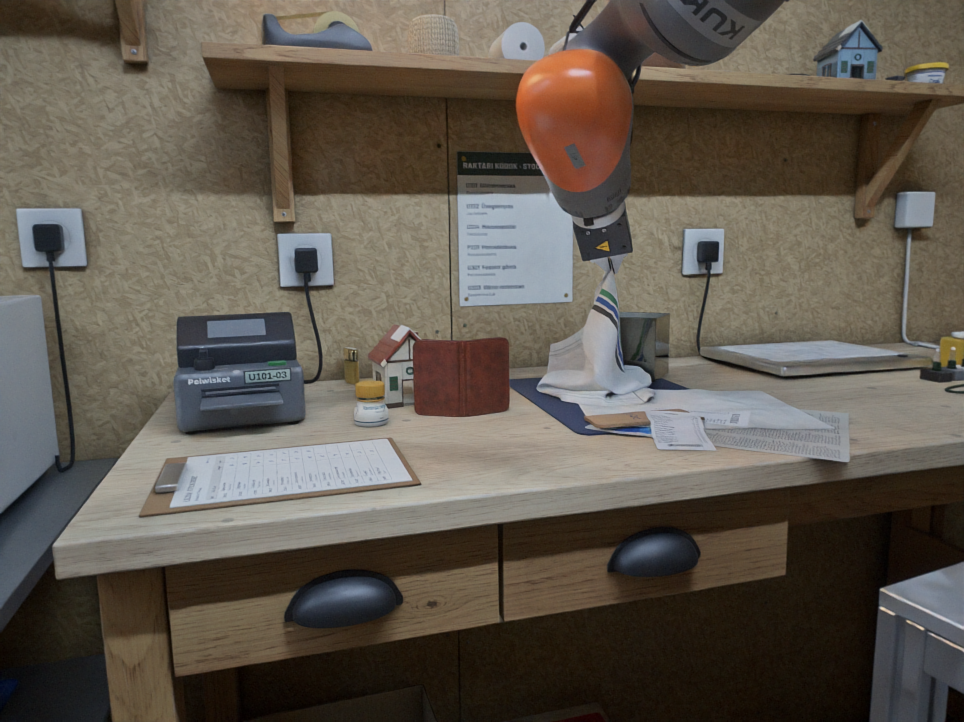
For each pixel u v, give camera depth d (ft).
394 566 2.050
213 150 3.485
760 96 3.850
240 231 3.575
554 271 4.060
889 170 4.314
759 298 4.471
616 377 3.240
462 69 3.170
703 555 2.341
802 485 2.472
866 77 3.962
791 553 4.844
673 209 4.215
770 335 4.535
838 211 4.536
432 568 2.083
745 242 4.383
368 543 2.018
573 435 2.632
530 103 2.451
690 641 4.721
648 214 4.176
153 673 1.939
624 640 4.576
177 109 3.415
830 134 4.435
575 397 3.119
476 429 2.740
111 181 3.384
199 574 1.901
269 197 3.588
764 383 3.525
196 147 3.463
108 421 3.538
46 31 3.223
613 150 2.576
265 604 1.962
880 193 4.441
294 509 1.935
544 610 2.207
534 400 3.184
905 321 4.748
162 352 3.559
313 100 3.577
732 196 4.311
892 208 4.648
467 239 3.893
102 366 3.493
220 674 3.644
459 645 4.258
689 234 4.235
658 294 4.272
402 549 2.049
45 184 3.311
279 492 2.035
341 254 3.727
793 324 4.570
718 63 4.155
